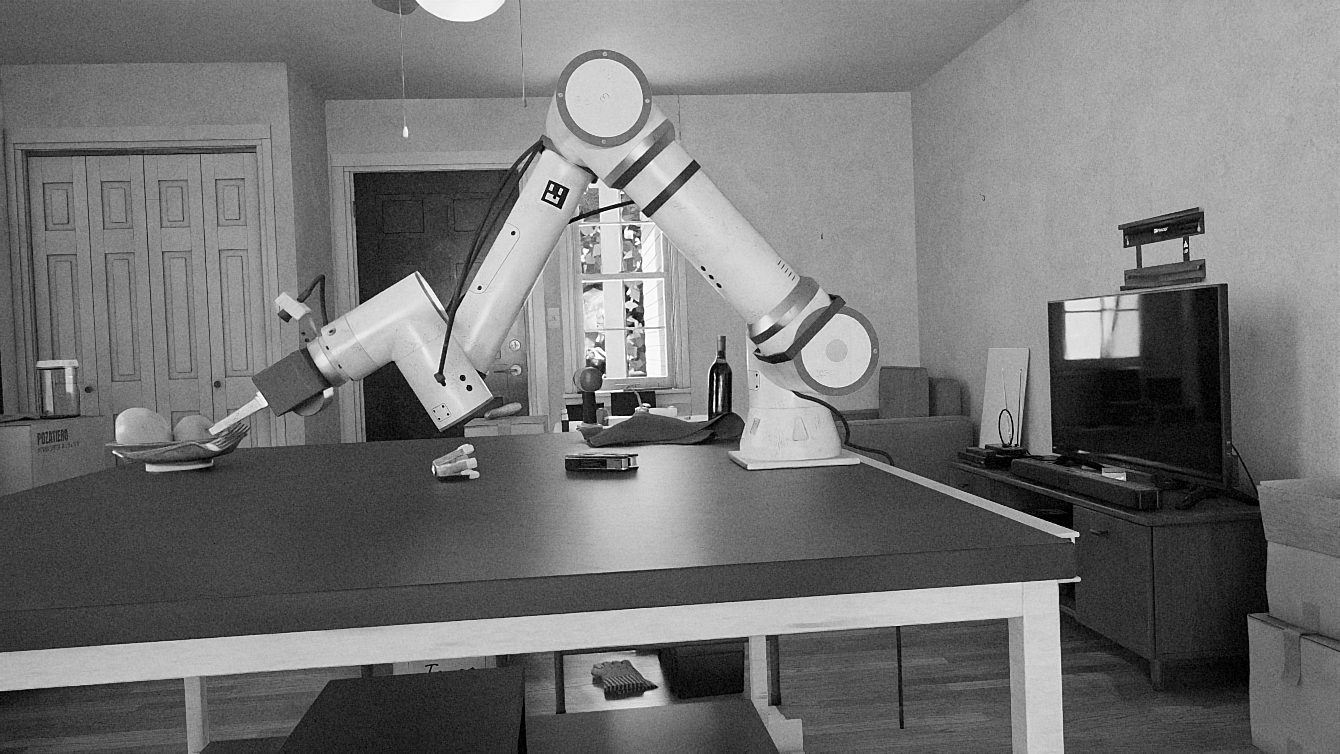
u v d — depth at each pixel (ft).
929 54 16.261
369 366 3.945
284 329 15.337
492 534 3.127
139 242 15.148
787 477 4.166
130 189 15.154
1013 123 14.477
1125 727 8.141
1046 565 2.659
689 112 18.282
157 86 15.074
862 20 14.386
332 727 5.053
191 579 2.646
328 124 17.625
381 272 17.806
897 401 16.980
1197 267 10.333
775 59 16.192
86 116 14.978
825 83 17.833
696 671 9.208
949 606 2.666
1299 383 8.982
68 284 15.067
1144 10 11.117
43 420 11.062
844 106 18.579
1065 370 11.452
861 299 18.686
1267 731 7.500
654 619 2.579
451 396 3.945
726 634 2.600
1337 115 8.409
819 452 4.510
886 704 8.865
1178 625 8.674
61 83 14.932
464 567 2.659
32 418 11.284
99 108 14.995
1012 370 14.654
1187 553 8.669
